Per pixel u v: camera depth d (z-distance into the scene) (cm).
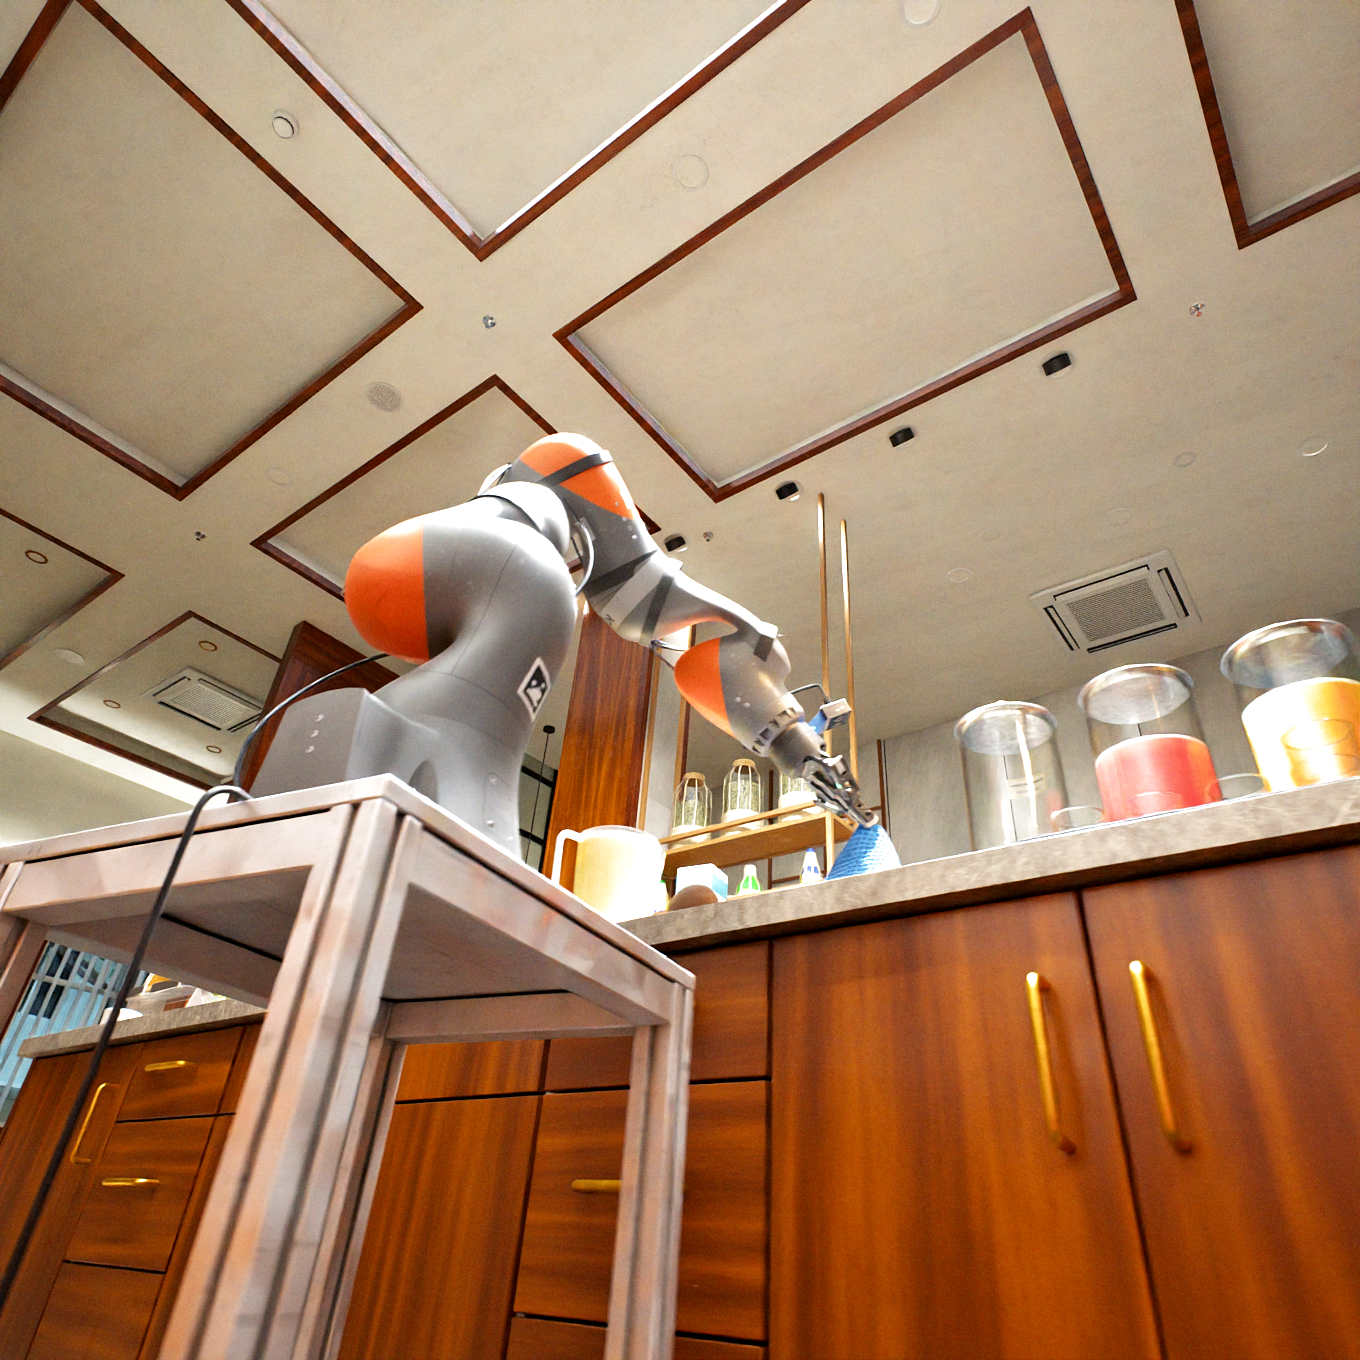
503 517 106.8
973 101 346.4
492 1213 114.4
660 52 338.7
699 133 347.1
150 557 586.6
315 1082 45.0
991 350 434.6
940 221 386.4
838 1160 91.0
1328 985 73.6
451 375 450.4
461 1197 118.7
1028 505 501.5
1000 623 591.9
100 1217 170.1
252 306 442.1
